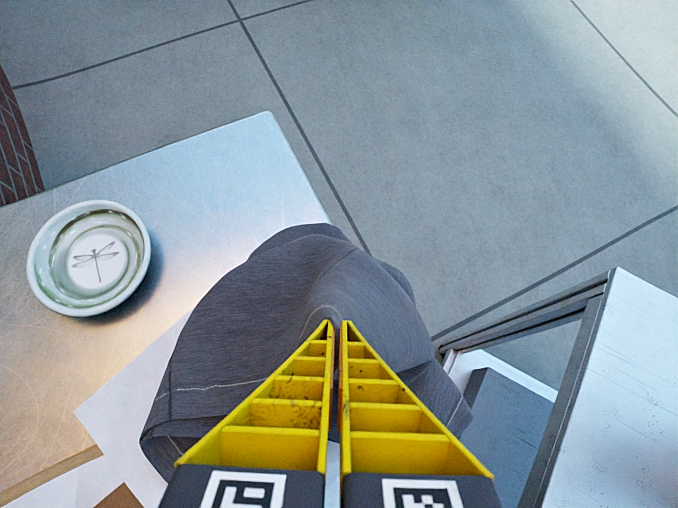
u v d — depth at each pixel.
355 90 1.630
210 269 0.340
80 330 0.316
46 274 0.315
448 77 1.690
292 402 0.128
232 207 0.361
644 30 1.878
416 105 1.629
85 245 0.330
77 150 1.448
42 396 0.298
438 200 1.493
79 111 1.503
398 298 0.269
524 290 1.402
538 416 1.022
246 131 0.388
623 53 1.827
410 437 0.115
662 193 1.586
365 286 0.251
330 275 0.255
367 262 0.278
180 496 0.093
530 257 1.445
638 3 1.930
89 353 0.311
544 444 0.523
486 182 1.534
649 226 1.530
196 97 1.561
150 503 0.276
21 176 1.246
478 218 1.481
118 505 0.275
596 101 1.718
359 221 1.440
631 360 0.526
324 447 0.110
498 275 1.413
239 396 0.278
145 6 1.701
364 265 0.273
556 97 1.705
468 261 1.421
